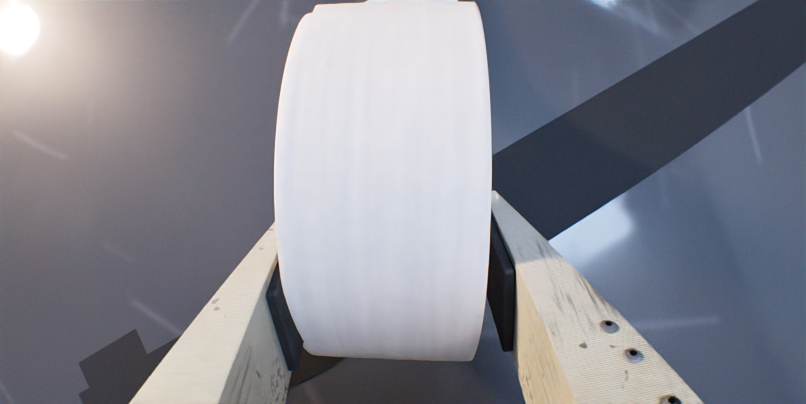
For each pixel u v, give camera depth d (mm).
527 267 79
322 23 94
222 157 179
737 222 159
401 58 86
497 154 170
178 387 61
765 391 149
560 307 68
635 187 164
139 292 176
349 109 83
